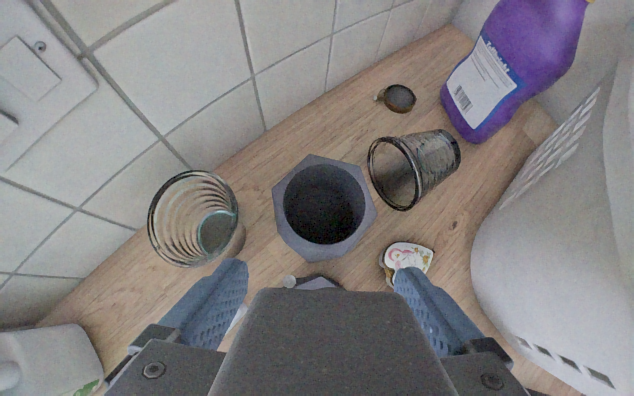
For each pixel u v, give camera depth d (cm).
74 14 8.6
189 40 15.1
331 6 21.4
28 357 14.3
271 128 33.0
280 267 28.0
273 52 21.9
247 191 30.3
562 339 14.3
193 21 14.1
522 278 17.6
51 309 23.2
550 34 17.2
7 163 9.9
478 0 36.4
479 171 33.4
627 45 12.3
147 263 26.9
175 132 21.1
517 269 18.4
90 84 11.4
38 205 14.3
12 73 7.4
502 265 21.0
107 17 10.1
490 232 25.5
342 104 34.9
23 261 16.1
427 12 34.0
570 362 22.3
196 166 27.3
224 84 20.9
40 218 15.1
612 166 8.2
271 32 19.7
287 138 32.7
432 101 36.4
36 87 8.9
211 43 16.6
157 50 13.9
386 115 34.8
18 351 13.8
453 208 31.4
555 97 36.0
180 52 15.4
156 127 19.0
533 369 25.4
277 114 31.0
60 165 14.0
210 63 18.0
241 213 29.5
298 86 29.2
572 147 17.3
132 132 17.4
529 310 17.3
